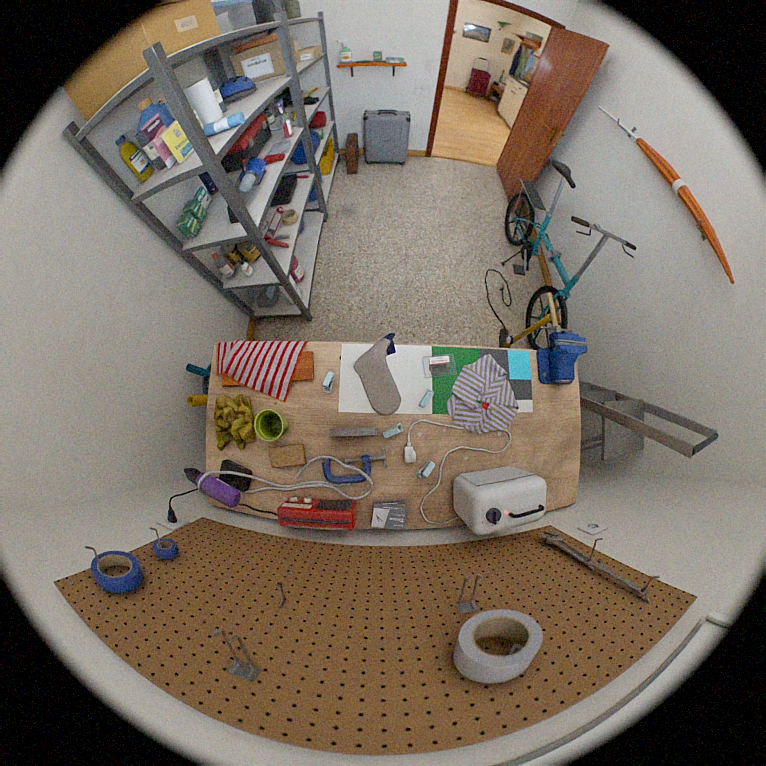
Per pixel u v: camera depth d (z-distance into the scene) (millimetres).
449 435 748
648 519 390
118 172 327
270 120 968
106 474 461
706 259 344
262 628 219
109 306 501
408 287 1792
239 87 474
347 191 1984
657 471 685
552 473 723
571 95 602
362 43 765
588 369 1368
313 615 280
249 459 724
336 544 569
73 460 324
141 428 686
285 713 70
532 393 774
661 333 731
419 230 1897
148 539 356
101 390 489
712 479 314
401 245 1863
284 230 1261
